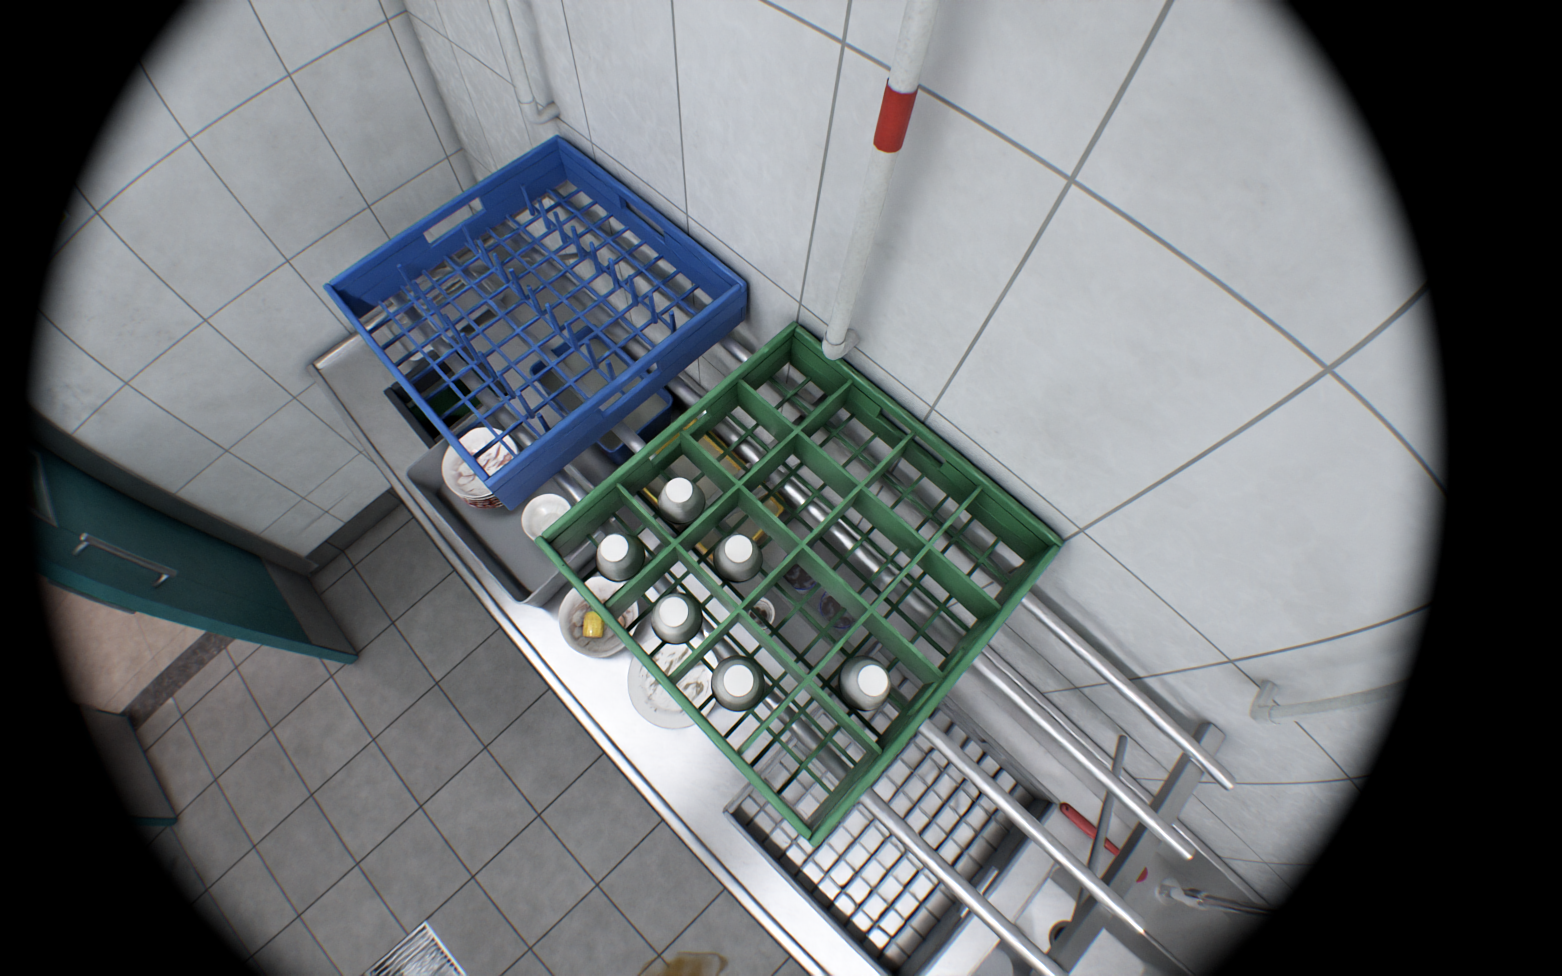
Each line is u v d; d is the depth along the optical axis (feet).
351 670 7.167
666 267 3.891
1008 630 3.706
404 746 6.830
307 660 7.194
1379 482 1.403
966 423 2.679
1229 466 1.786
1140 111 1.339
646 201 3.497
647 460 2.847
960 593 2.728
